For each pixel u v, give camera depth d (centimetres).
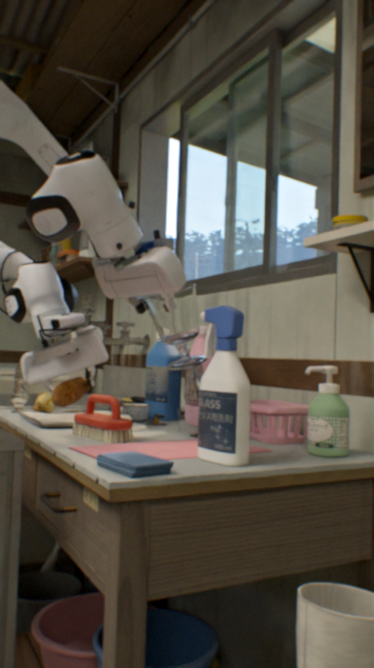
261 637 132.5
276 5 140.4
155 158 216.7
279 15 140.1
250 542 84.6
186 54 183.6
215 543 81.7
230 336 88.1
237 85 169.0
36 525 228.2
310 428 99.0
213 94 175.3
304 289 125.2
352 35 115.8
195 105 183.4
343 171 116.1
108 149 247.2
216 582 81.6
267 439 109.8
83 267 229.3
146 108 211.3
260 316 139.5
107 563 76.9
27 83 273.2
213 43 167.9
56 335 130.9
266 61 155.2
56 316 128.0
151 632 122.3
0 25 277.5
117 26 199.5
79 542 88.9
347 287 113.4
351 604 74.4
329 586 74.6
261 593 133.4
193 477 77.8
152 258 97.6
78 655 127.0
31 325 309.4
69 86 243.8
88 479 79.6
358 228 94.7
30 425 125.4
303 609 67.8
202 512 80.8
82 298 267.4
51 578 189.9
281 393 130.5
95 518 82.9
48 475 107.3
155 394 145.7
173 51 192.6
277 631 127.4
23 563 225.4
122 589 73.7
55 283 131.1
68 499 95.2
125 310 219.6
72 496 93.3
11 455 93.2
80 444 101.5
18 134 101.4
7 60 306.0
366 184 107.7
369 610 73.5
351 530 94.1
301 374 124.3
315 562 90.4
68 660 129.4
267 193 144.5
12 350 304.2
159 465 77.1
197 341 136.2
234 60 161.9
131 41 207.2
